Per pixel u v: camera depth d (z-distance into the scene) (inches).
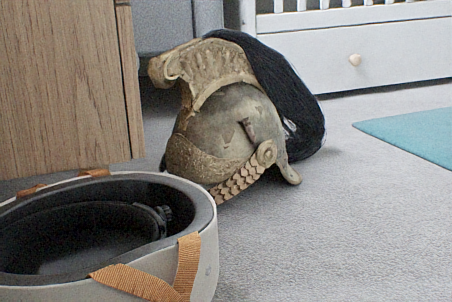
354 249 29.33
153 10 49.92
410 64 61.68
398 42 60.37
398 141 44.64
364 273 27.06
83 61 25.69
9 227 22.29
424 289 25.52
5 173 26.06
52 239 24.41
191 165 33.40
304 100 39.67
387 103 57.74
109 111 26.76
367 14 58.32
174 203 24.04
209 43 33.51
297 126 41.66
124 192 25.26
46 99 25.66
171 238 19.19
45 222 23.39
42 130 26.02
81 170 28.49
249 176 33.56
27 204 23.35
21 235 22.52
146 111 59.71
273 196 36.46
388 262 27.91
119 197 25.34
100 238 25.52
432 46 61.91
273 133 35.14
